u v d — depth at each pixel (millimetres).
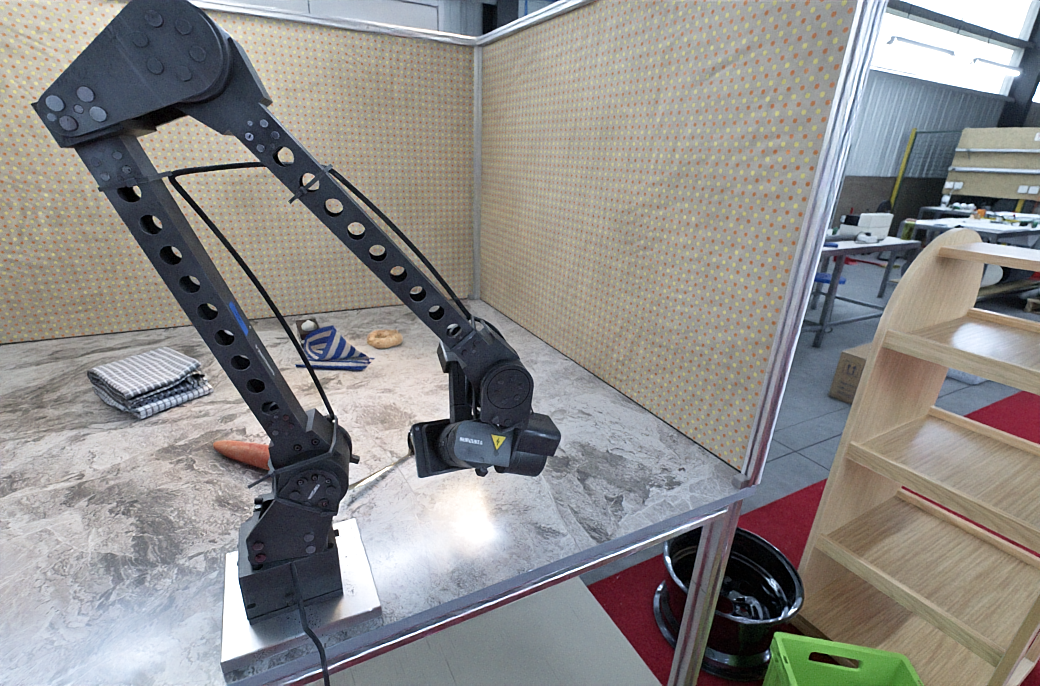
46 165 1152
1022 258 1049
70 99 337
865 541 1419
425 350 1296
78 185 1189
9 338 1229
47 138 1137
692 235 859
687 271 880
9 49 1063
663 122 883
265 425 485
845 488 1387
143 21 334
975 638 1117
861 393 1237
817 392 3075
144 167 391
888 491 1580
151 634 525
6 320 1215
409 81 1437
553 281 1296
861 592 1571
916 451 1306
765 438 774
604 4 978
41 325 1249
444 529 687
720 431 862
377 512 714
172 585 584
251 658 496
